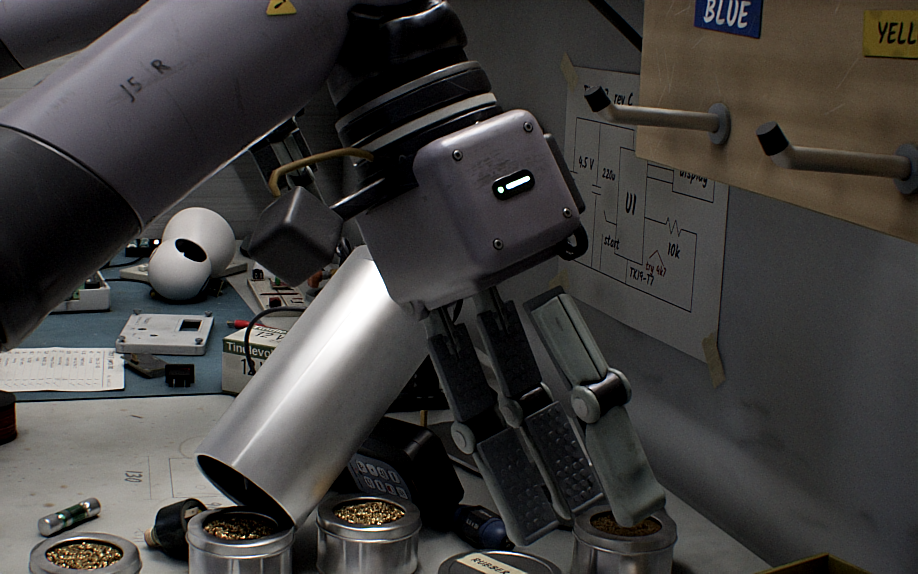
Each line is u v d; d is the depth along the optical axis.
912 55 0.456
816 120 0.516
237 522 0.843
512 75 1.379
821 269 0.879
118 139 0.454
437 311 0.561
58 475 1.004
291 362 0.861
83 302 1.484
